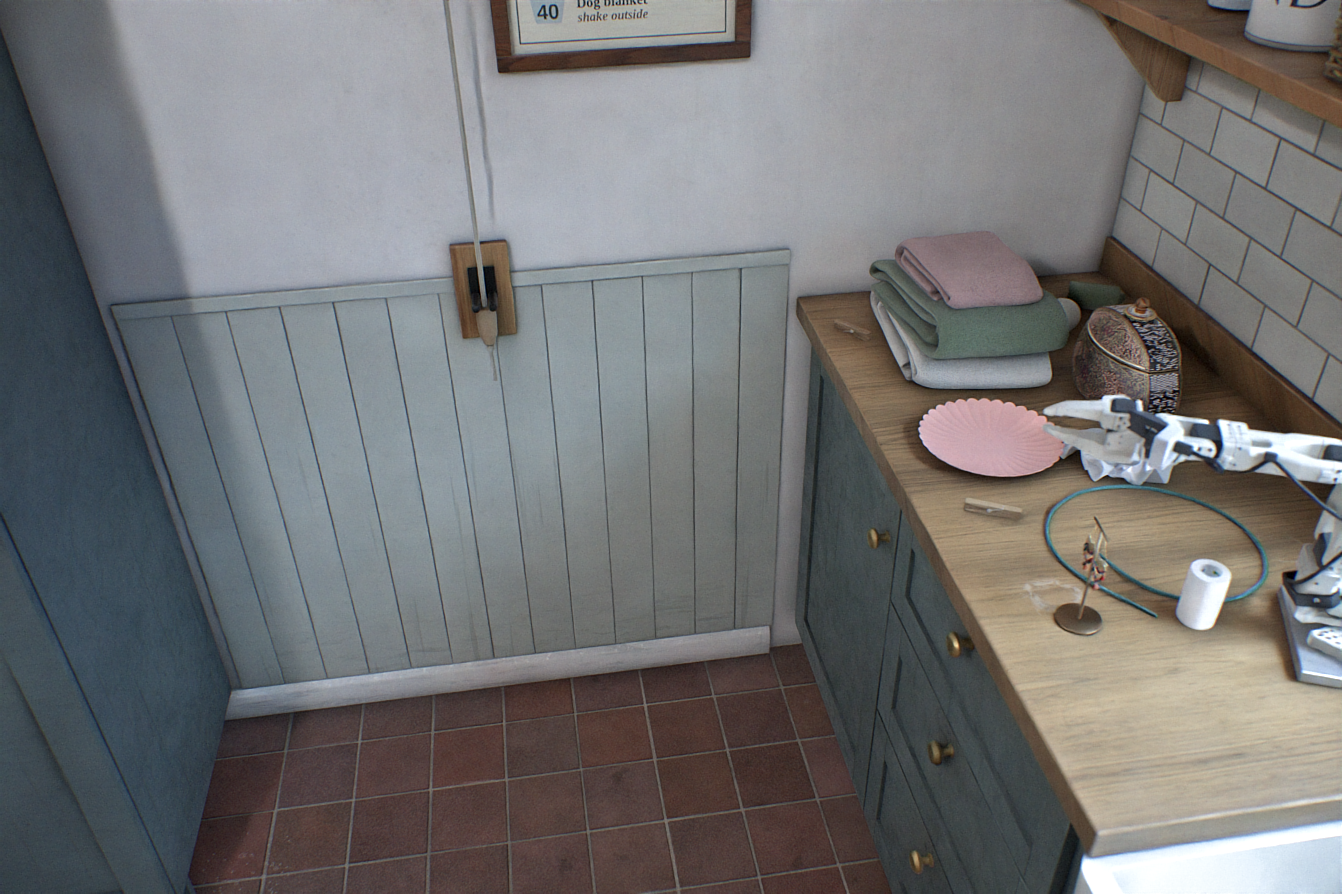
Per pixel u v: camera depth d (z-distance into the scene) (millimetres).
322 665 2405
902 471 1598
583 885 2079
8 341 1541
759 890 2063
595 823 2194
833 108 1881
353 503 2179
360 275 1921
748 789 2255
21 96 1663
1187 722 1200
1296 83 1240
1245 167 1693
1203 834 1114
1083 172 2020
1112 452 1216
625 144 1861
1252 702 1222
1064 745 1177
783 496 2341
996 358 1768
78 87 1683
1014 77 1898
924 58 1856
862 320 1986
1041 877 1291
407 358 2018
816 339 1957
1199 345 1839
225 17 1659
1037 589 1382
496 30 1709
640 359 2094
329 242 1879
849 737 2137
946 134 1938
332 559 2248
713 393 2162
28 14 1617
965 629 1453
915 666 1676
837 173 1948
